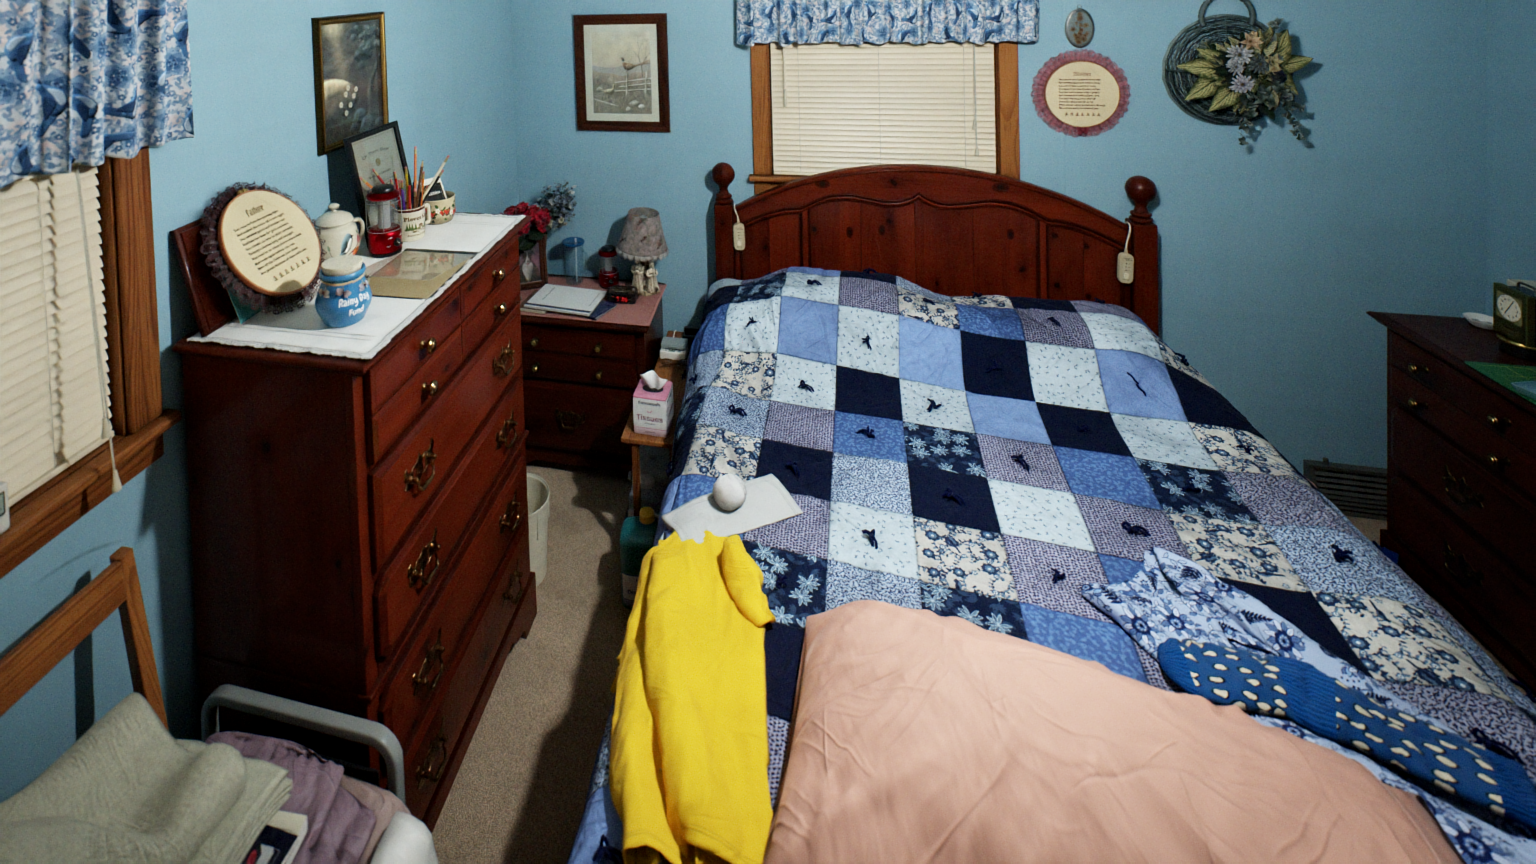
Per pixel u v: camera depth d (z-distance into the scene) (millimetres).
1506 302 2019
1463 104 2394
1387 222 2458
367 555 1389
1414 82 2424
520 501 2076
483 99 2930
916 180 2742
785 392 2232
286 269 1579
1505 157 2318
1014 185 2654
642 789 1100
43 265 1238
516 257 2092
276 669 1427
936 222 2745
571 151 3189
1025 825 934
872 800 986
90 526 1291
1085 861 895
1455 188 2408
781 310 2441
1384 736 1155
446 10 2641
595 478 2781
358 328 1472
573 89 3175
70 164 1186
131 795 1049
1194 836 893
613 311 2809
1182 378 2112
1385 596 1432
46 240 1253
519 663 2037
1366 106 2460
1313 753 1023
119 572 1246
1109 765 963
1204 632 1371
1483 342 2074
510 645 1997
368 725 1308
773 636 1414
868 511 1733
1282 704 1217
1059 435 1987
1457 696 1238
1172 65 2594
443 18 2617
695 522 1705
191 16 1532
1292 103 2392
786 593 1516
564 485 2748
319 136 1914
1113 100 2631
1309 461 2531
